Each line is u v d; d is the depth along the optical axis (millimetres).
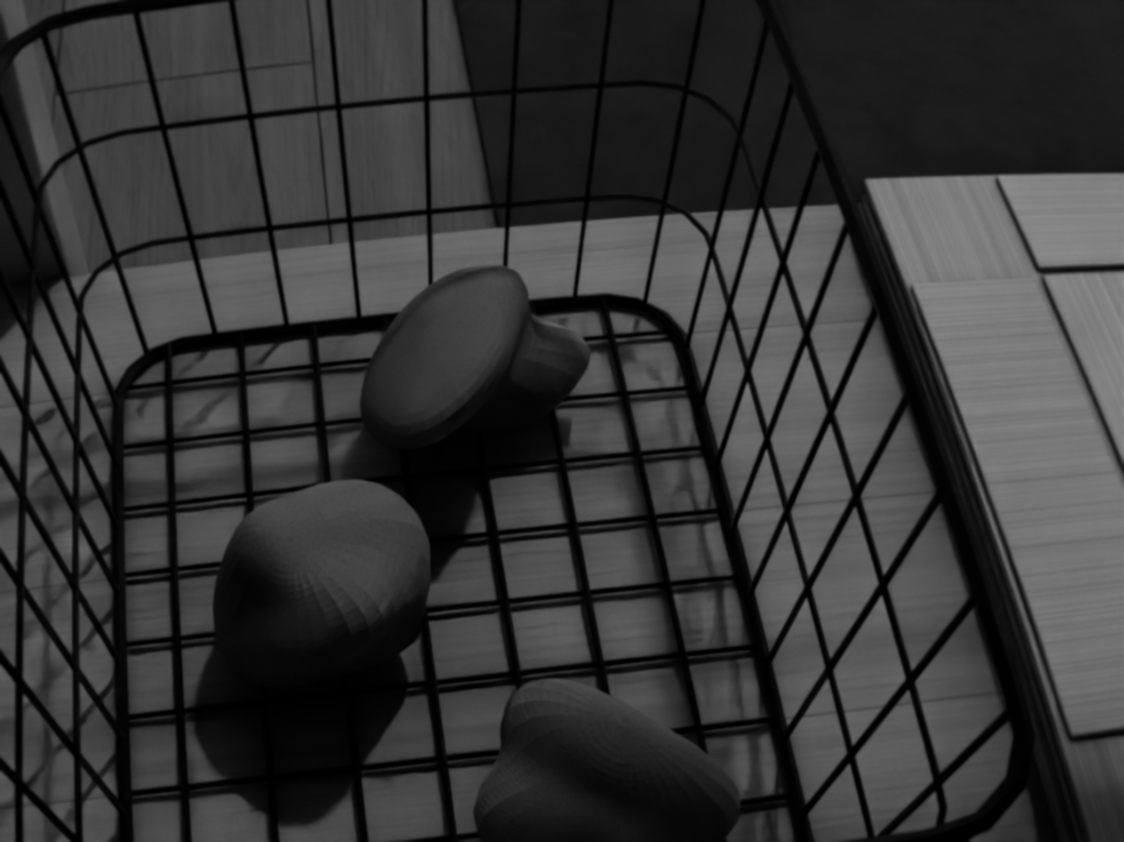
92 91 1054
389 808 561
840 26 1090
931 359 629
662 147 1021
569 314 670
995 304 639
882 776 569
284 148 1024
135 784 564
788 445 639
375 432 594
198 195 1003
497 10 1089
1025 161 1027
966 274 651
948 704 584
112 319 667
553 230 693
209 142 1027
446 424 569
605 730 517
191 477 627
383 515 541
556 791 521
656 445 637
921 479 632
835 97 1051
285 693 582
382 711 579
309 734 575
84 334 663
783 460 635
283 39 1080
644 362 658
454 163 1017
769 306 553
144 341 645
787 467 633
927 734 450
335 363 651
